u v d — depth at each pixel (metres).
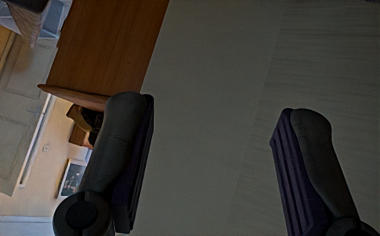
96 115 1.212
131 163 0.076
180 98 0.658
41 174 4.670
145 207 0.633
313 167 0.078
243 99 0.580
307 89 0.523
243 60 0.602
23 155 3.678
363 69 0.485
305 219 0.071
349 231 0.066
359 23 0.506
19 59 3.960
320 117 0.090
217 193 0.559
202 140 0.604
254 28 0.607
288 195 0.082
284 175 0.086
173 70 0.688
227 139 0.576
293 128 0.088
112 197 0.070
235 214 0.533
